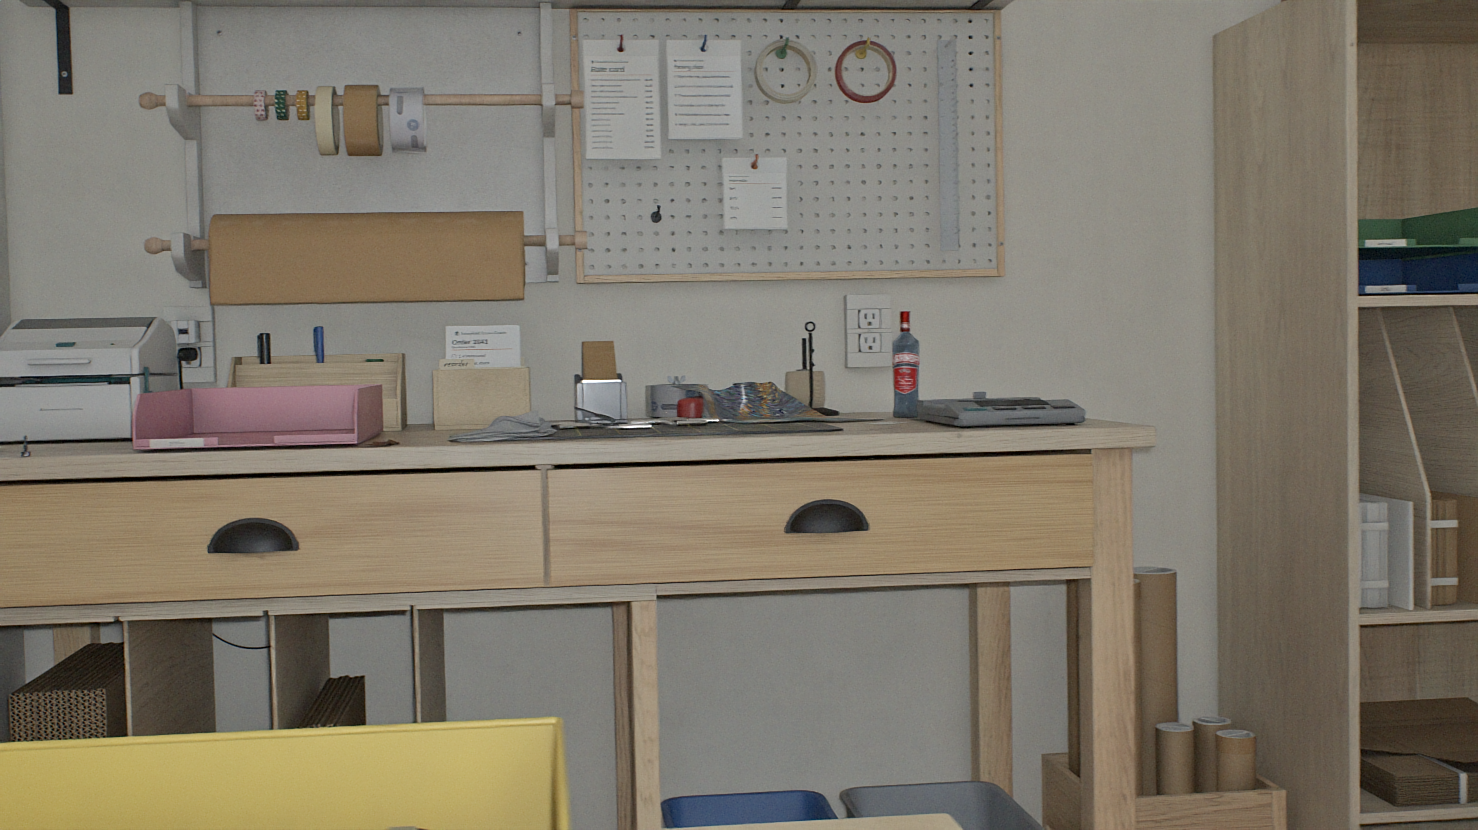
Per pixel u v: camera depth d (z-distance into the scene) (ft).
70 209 8.232
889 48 8.613
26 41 8.174
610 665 8.651
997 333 8.823
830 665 8.791
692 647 8.699
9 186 8.193
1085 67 8.819
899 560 6.632
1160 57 8.866
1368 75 8.954
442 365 7.809
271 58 8.266
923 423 7.338
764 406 8.322
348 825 3.170
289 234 7.858
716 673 8.720
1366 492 8.176
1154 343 8.929
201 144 8.244
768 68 8.542
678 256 8.527
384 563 6.390
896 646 8.830
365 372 7.871
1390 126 8.981
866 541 6.613
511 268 7.955
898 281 8.747
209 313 8.251
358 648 8.492
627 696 8.414
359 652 8.494
